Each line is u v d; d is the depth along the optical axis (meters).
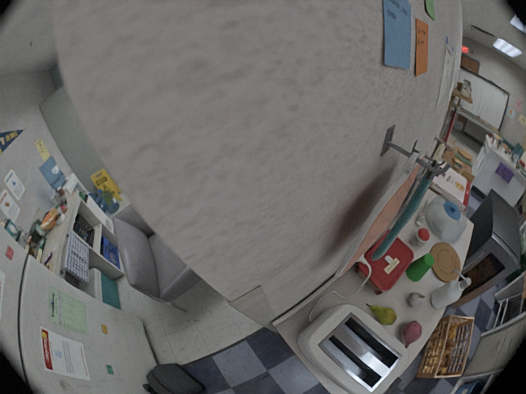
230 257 0.123
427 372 0.387
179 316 1.182
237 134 0.075
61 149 1.621
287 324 0.449
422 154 0.180
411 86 0.154
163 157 0.062
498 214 0.458
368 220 0.149
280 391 0.692
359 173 0.172
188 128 0.062
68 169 1.758
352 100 0.104
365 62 0.092
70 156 1.767
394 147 0.170
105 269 1.302
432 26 0.122
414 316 0.351
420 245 0.519
